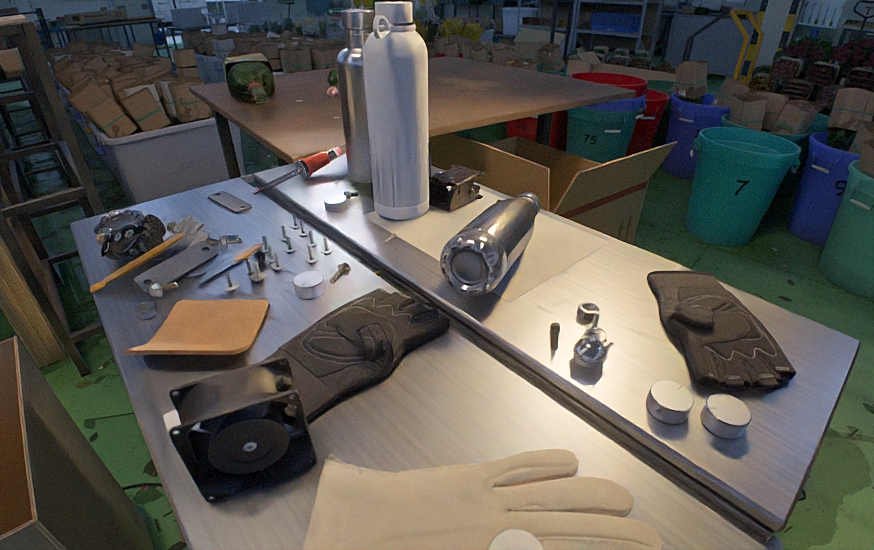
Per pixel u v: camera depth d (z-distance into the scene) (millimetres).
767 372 393
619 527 285
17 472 791
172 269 534
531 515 292
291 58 3375
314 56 3423
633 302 505
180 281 535
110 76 2599
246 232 641
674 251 2133
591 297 512
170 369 411
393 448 344
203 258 559
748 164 1914
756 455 336
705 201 2135
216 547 278
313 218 695
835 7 9321
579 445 347
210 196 741
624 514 297
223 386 289
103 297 505
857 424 1266
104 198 2653
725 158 1964
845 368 413
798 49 2982
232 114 1239
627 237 1513
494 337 459
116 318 473
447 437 353
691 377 407
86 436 1221
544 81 1669
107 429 1245
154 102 2178
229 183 800
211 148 2446
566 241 621
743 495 309
